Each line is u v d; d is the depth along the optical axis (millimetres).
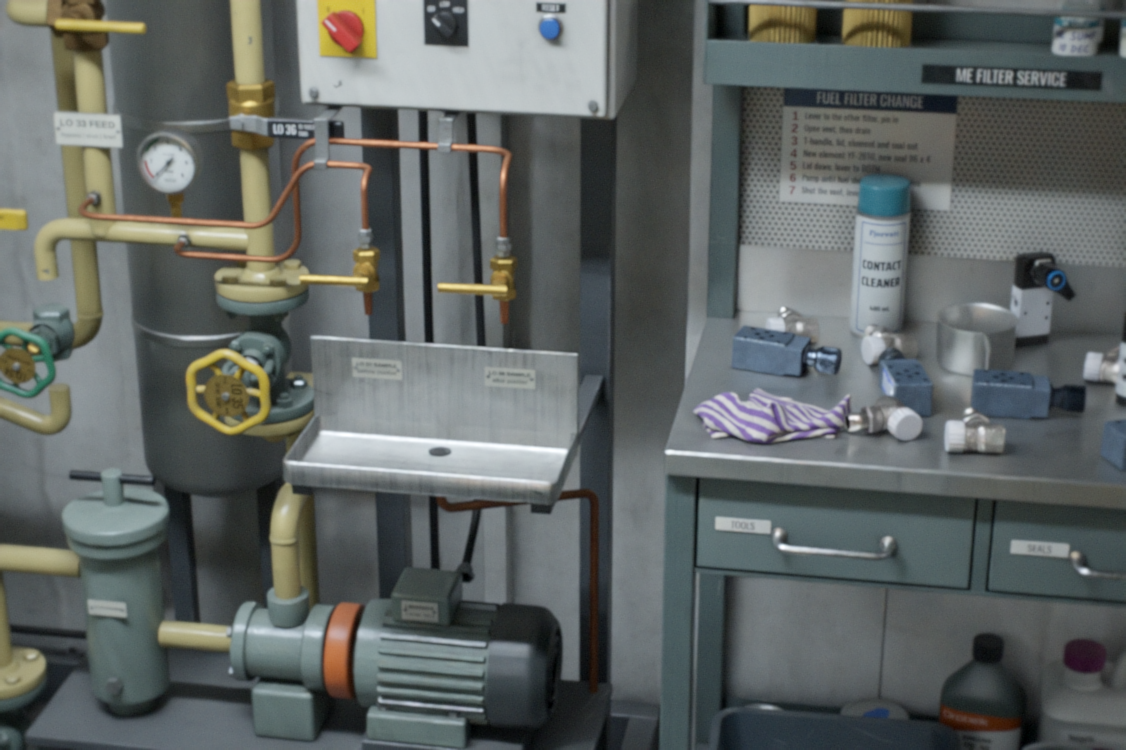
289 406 2590
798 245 2640
